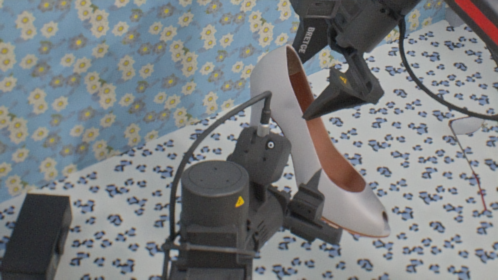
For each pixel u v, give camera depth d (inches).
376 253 56.57
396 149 62.54
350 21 46.21
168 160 61.18
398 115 64.76
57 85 56.12
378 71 67.79
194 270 38.38
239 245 40.10
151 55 58.77
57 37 54.45
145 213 58.08
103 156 60.79
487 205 59.46
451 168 61.53
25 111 55.83
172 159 61.25
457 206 59.32
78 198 58.73
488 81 67.46
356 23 46.22
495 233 57.93
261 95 40.44
